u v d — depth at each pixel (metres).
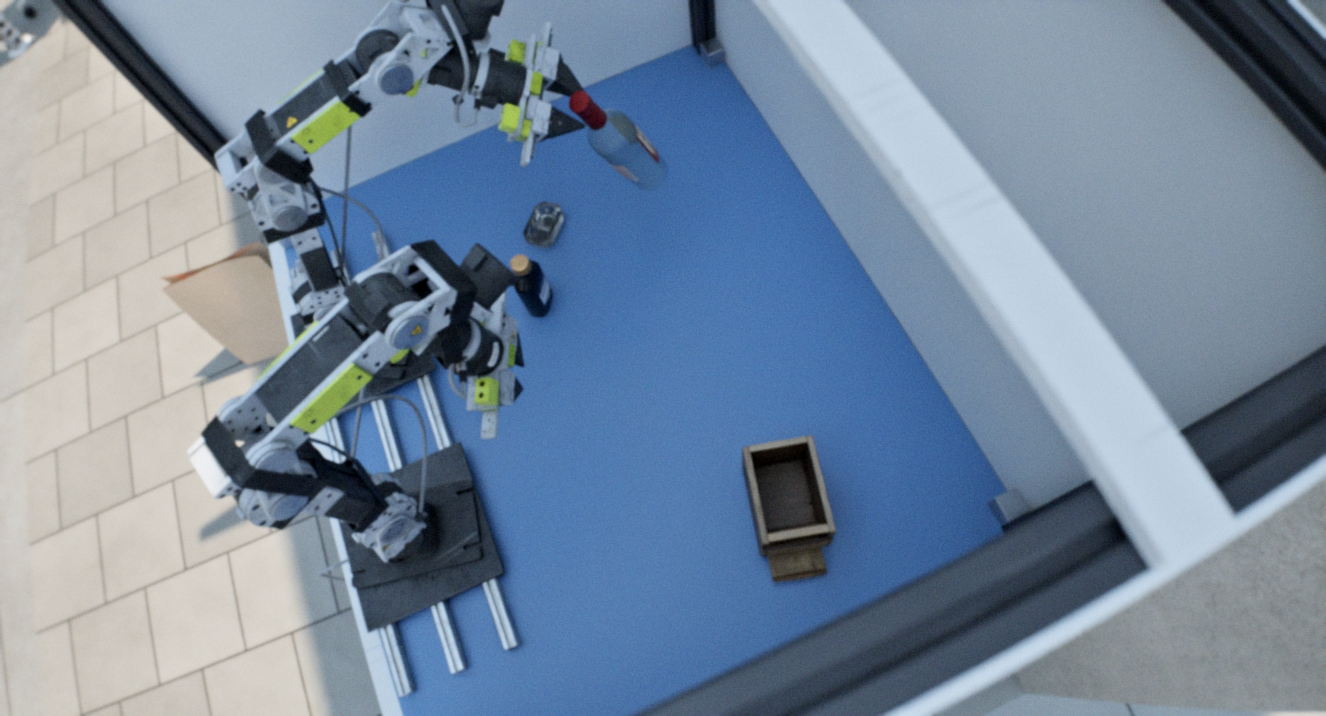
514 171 1.381
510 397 0.889
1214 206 0.507
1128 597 0.266
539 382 1.202
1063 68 0.598
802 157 1.270
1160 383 0.646
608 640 1.032
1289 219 0.447
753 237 1.268
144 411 2.224
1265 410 0.287
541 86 0.950
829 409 1.132
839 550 1.047
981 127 0.750
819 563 1.033
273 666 1.870
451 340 0.769
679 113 1.394
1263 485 0.275
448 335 0.763
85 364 2.325
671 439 1.140
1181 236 0.551
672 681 1.002
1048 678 1.496
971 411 1.062
